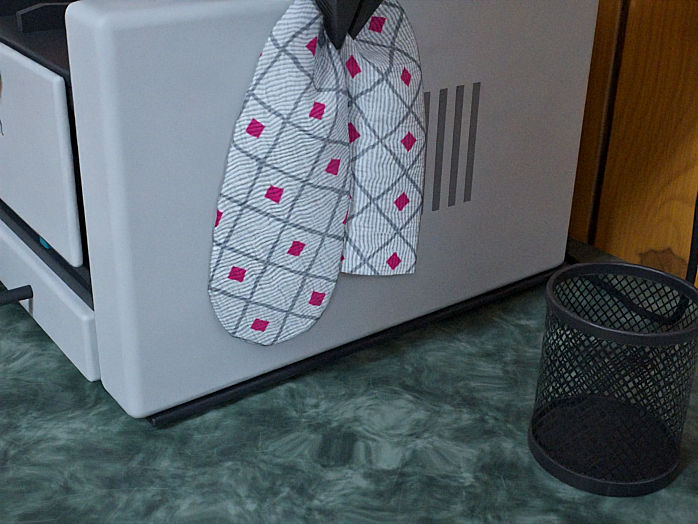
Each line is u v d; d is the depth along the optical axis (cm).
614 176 74.1
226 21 45.9
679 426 50.7
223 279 50.7
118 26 42.7
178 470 49.5
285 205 49.5
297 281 51.7
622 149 72.8
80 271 52.9
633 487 47.8
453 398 56.2
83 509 46.5
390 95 49.0
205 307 51.3
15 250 61.0
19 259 60.5
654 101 69.4
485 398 56.3
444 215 60.5
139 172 45.9
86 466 49.6
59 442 51.5
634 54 69.9
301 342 56.7
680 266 71.0
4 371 57.9
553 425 53.4
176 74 45.3
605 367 45.5
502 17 57.4
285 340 53.4
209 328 52.0
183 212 48.3
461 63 56.6
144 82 44.4
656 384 45.5
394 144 50.4
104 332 51.3
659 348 62.1
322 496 47.8
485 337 63.0
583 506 47.5
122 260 47.3
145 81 44.4
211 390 53.7
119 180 45.5
